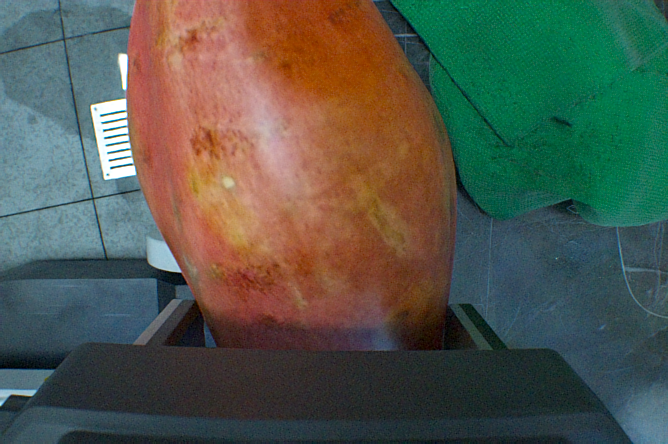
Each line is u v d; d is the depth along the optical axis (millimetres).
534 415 82
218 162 112
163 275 901
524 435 80
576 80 229
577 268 305
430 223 125
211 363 95
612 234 306
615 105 255
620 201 259
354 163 112
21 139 956
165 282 862
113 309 876
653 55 243
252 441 78
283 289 122
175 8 110
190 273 136
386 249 119
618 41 223
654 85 249
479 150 258
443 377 93
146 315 889
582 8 221
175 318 145
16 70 932
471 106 254
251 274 122
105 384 86
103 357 94
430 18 240
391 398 86
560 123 263
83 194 996
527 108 246
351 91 113
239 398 85
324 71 111
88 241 1012
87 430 77
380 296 125
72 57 950
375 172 114
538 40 230
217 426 79
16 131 951
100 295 869
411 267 125
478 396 87
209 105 110
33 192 976
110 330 881
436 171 126
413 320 135
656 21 244
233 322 134
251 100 108
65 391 83
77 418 78
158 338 130
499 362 97
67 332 868
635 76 247
